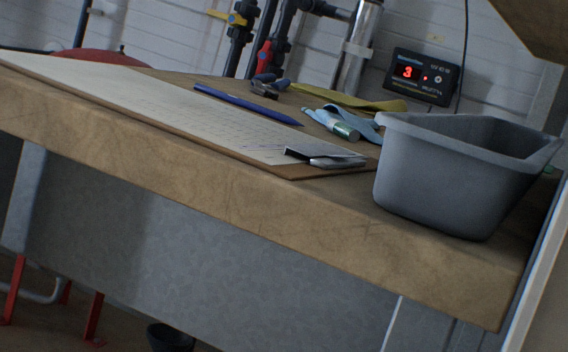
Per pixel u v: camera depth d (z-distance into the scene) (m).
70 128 0.551
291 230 0.495
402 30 1.972
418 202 0.491
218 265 0.615
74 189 0.660
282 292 0.596
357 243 0.479
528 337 0.356
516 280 0.446
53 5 2.356
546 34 0.843
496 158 0.461
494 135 1.114
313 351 0.590
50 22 2.364
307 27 2.066
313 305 0.588
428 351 0.498
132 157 0.534
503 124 1.117
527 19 0.749
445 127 0.717
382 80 2.000
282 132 0.699
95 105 0.565
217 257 0.615
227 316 0.615
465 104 1.928
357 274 0.481
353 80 1.931
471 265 0.455
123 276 0.648
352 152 0.661
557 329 0.351
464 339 1.373
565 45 0.906
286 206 0.495
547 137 1.098
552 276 0.351
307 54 2.070
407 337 0.503
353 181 0.581
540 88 1.804
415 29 1.960
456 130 0.784
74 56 1.890
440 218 0.487
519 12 0.710
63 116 0.553
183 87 0.841
